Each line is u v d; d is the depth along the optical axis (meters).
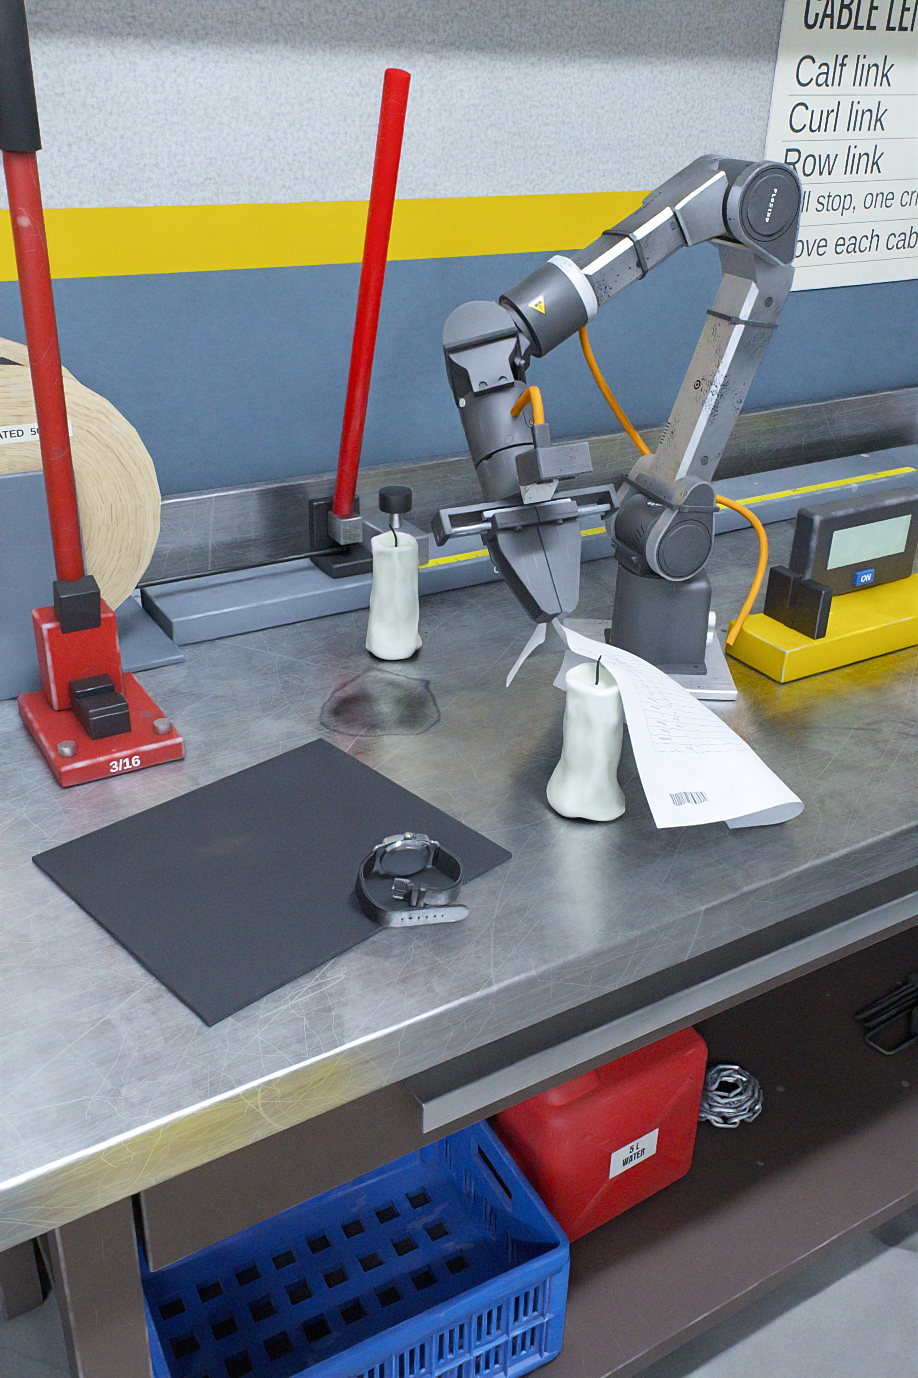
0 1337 1.509
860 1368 1.501
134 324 1.192
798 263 1.599
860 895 1.022
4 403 0.987
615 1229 1.439
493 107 1.296
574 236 1.410
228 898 0.822
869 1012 1.761
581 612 1.279
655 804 0.853
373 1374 1.264
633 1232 1.436
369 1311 1.326
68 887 0.829
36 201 0.840
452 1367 1.199
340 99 1.209
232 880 0.840
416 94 1.247
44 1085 0.678
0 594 1.033
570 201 1.389
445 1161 1.476
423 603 1.289
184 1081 0.682
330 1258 1.382
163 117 1.132
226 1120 0.680
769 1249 1.422
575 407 1.509
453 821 0.912
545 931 0.807
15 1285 1.510
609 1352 1.305
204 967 0.760
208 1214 0.783
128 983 0.752
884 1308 1.573
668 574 1.084
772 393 1.674
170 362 1.225
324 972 0.765
